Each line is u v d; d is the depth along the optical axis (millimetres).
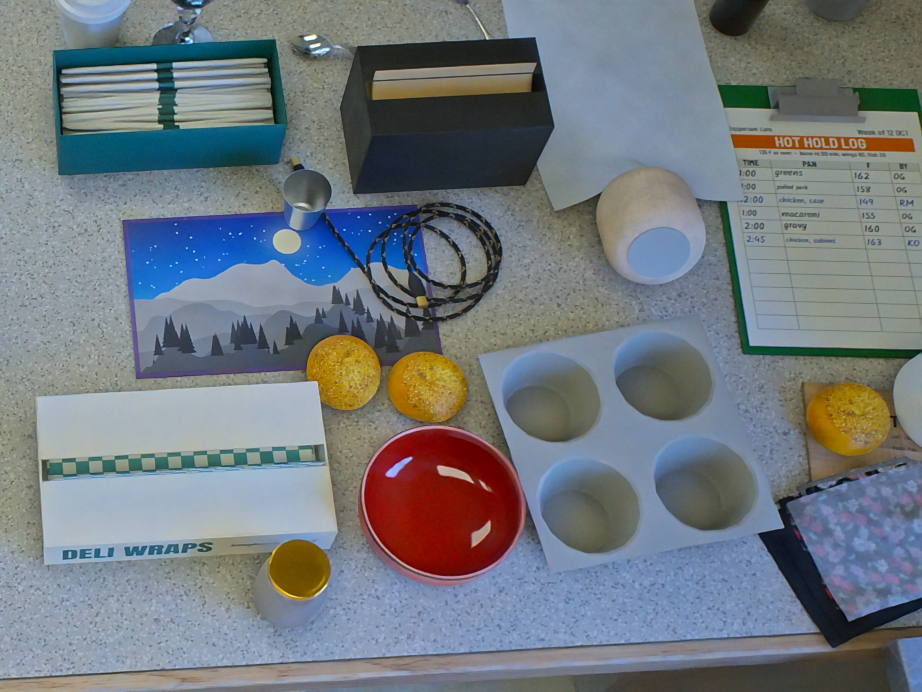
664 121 1754
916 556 1540
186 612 1541
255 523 1523
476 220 1708
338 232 1701
